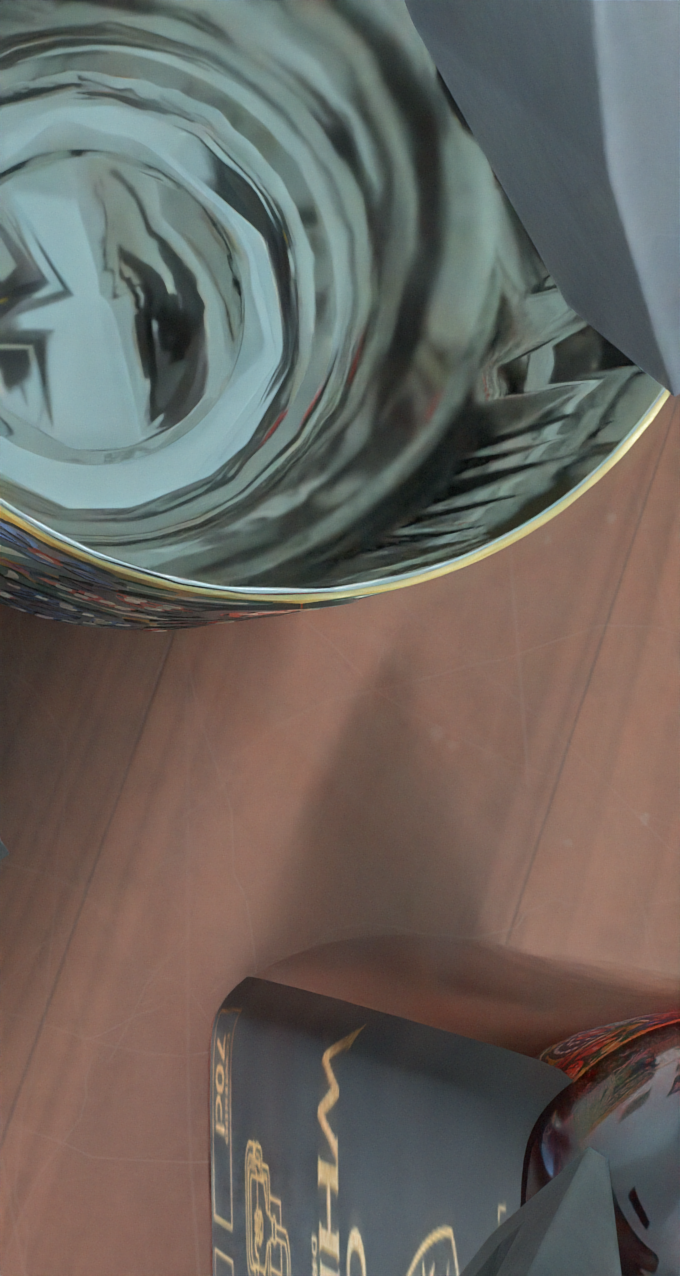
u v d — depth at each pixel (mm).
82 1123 304
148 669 309
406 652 314
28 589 250
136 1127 305
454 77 136
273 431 312
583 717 317
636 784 318
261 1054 270
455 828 314
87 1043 304
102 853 306
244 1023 281
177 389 309
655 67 120
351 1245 234
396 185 302
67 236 307
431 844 313
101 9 302
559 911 315
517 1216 183
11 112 308
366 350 308
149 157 311
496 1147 195
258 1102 271
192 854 308
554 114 126
